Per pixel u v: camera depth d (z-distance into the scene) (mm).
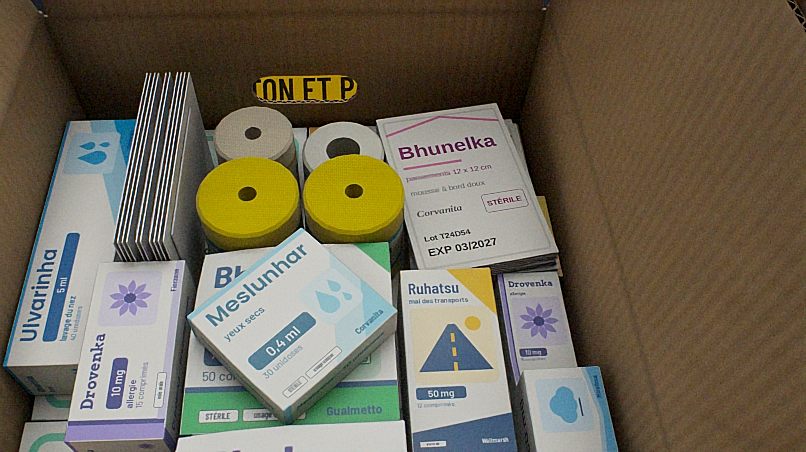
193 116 506
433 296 449
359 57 555
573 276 482
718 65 296
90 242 480
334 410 394
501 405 410
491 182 517
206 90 573
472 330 437
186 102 485
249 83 570
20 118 465
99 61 541
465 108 558
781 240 256
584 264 459
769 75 261
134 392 385
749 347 276
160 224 423
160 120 476
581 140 459
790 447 250
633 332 381
